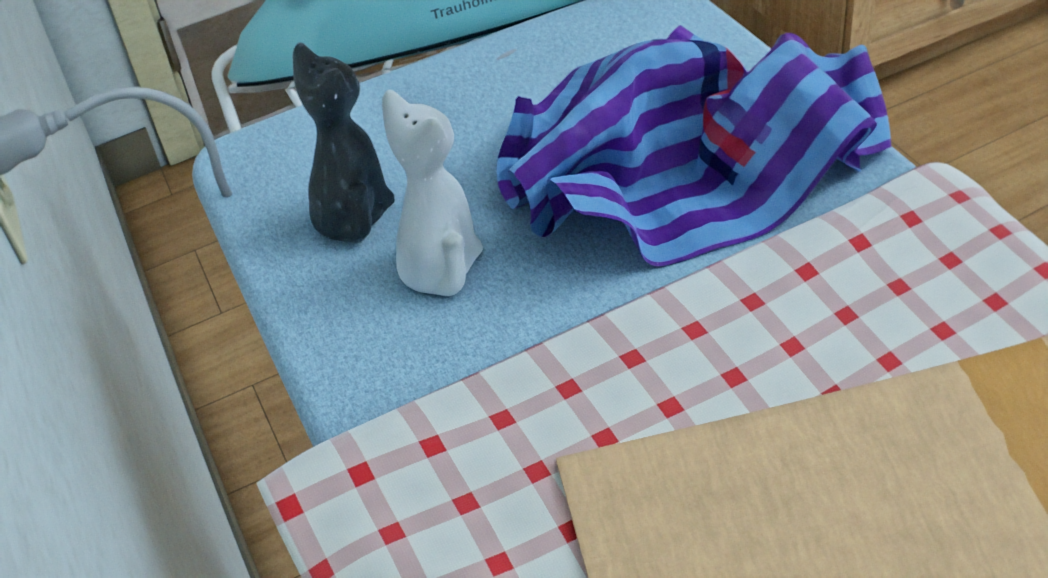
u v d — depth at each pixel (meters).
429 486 0.514
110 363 0.861
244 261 0.639
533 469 0.516
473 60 0.757
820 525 0.475
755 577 0.460
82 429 0.586
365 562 0.487
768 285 0.583
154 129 2.110
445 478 0.516
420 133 0.535
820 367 0.541
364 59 0.788
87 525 0.483
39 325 0.585
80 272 0.914
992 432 0.497
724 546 0.473
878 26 1.989
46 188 0.904
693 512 0.486
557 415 0.537
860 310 0.564
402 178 0.676
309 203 0.633
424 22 0.781
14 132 0.580
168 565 0.691
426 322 0.591
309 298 0.612
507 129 0.700
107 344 0.897
